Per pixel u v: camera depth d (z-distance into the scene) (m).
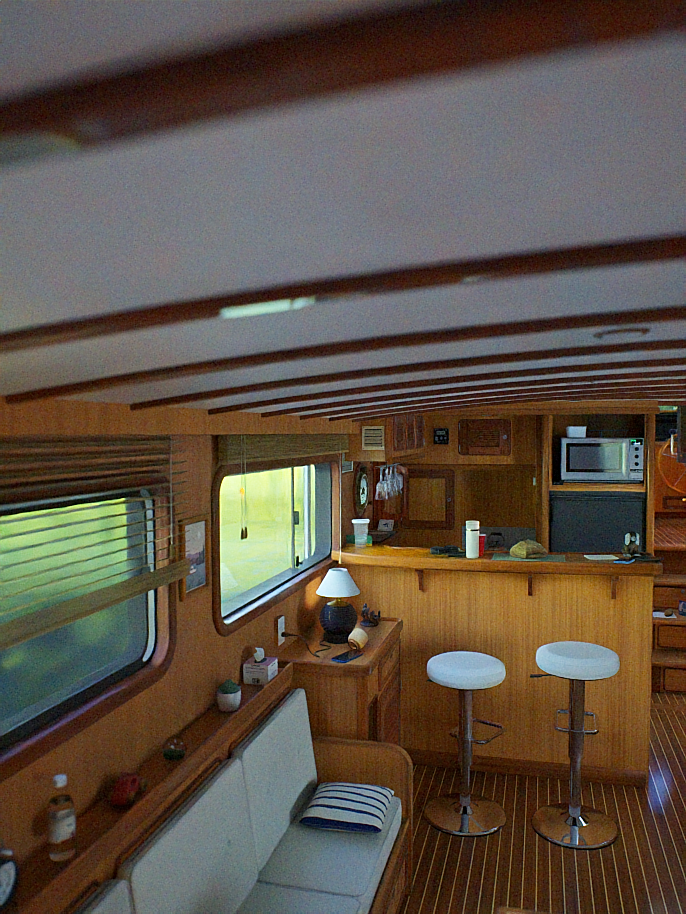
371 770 2.883
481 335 1.174
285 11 0.294
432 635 3.978
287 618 3.301
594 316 1.127
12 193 0.460
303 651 3.210
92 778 1.846
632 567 3.538
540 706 3.842
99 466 1.779
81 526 1.874
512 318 1.126
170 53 0.318
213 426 2.314
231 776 2.210
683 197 0.571
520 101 0.389
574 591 3.782
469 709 3.428
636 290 0.955
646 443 4.823
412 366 1.655
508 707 3.885
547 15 0.280
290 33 0.304
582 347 1.561
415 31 0.291
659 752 4.132
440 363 1.639
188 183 0.472
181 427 2.106
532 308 1.047
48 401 1.529
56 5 0.276
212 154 0.430
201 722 2.401
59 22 0.287
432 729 3.993
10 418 1.418
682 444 6.748
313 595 3.682
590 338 1.434
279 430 2.903
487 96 0.381
